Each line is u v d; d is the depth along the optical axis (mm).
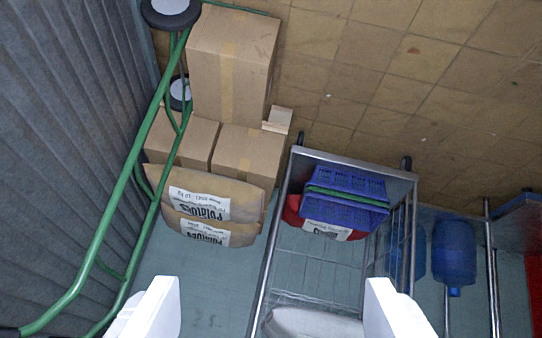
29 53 900
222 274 2262
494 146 1696
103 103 1313
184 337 2089
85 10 1086
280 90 1684
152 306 112
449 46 1295
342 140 1911
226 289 2224
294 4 1285
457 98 1494
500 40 1234
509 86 1388
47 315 858
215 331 2116
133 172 1752
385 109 1642
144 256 2269
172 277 129
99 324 1173
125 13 1328
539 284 2386
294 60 1509
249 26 1311
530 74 1323
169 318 122
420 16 1221
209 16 1318
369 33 1321
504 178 1891
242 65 1266
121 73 1396
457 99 1499
